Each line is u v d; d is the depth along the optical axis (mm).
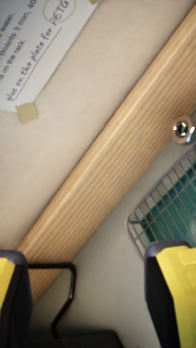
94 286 785
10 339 140
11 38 504
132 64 600
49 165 671
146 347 704
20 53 522
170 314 143
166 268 160
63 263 821
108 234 771
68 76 574
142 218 710
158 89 614
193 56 597
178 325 139
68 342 680
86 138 662
